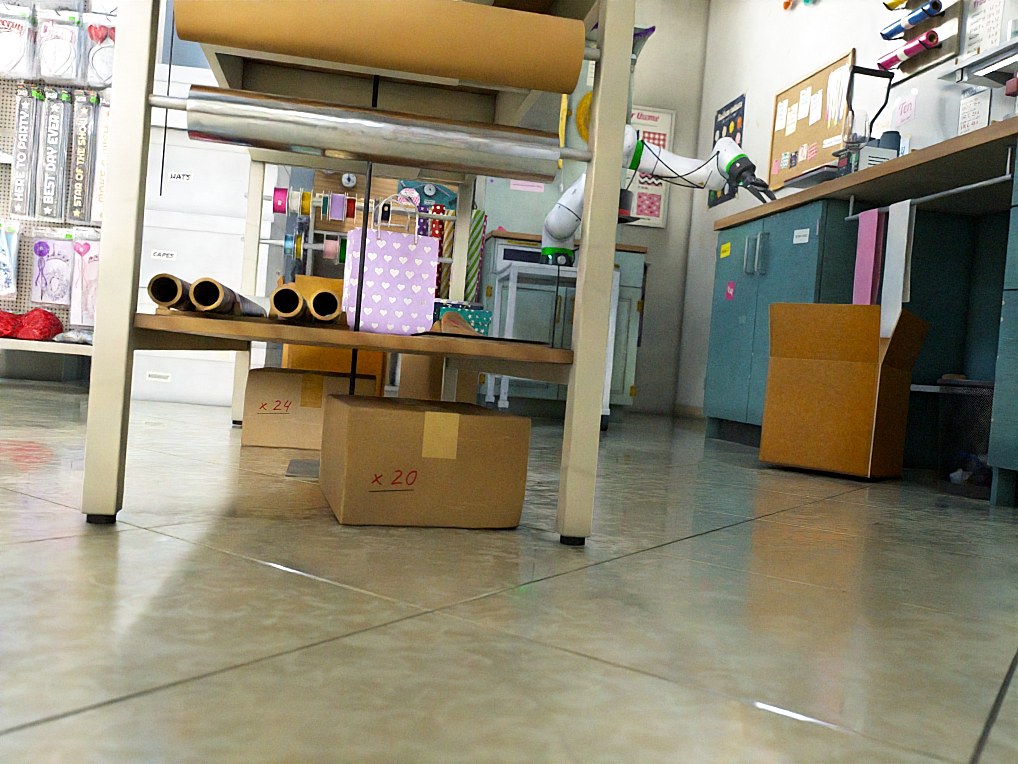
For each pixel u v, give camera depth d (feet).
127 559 3.040
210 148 10.590
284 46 3.624
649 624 2.770
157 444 6.342
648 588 3.240
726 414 11.472
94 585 2.696
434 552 3.548
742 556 3.990
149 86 3.567
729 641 2.658
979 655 2.728
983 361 9.593
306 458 6.247
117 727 1.738
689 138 18.641
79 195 10.883
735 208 16.592
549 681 2.192
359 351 9.410
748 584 3.439
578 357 3.881
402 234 6.112
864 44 12.738
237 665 2.132
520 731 1.878
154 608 2.518
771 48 15.638
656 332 18.659
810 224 9.749
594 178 3.865
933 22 11.143
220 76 5.774
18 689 1.881
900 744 1.977
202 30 3.545
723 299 11.836
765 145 15.576
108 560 3.005
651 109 18.420
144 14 3.511
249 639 2.320
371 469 3.969
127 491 4.351
